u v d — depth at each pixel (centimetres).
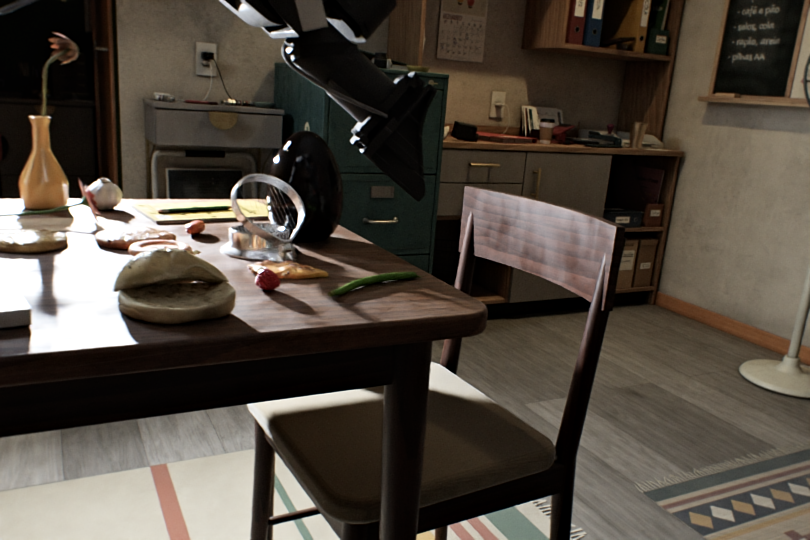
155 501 160.8
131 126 262.6
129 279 62.8
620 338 300.3
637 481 186.3
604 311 101.4
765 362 274.0
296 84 256.4
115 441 186.0
